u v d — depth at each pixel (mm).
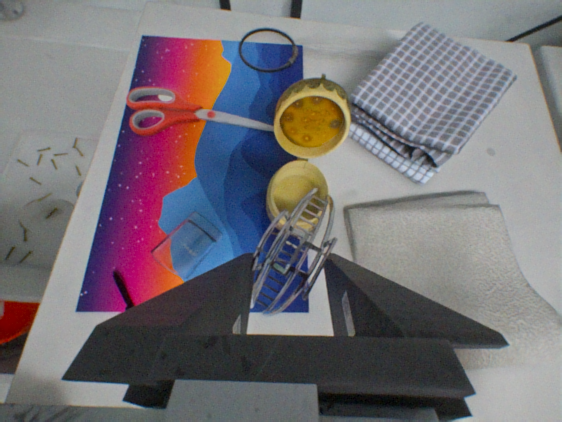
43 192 660
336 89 179
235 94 314
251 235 260
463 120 235
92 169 276
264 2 433
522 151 317
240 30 352
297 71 331
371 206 270
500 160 311
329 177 290
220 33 349
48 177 673
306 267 253
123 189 268
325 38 357
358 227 262
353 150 303
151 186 270
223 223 262
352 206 281
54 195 659
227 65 327
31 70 493
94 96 550
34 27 434
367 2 420
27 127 695
